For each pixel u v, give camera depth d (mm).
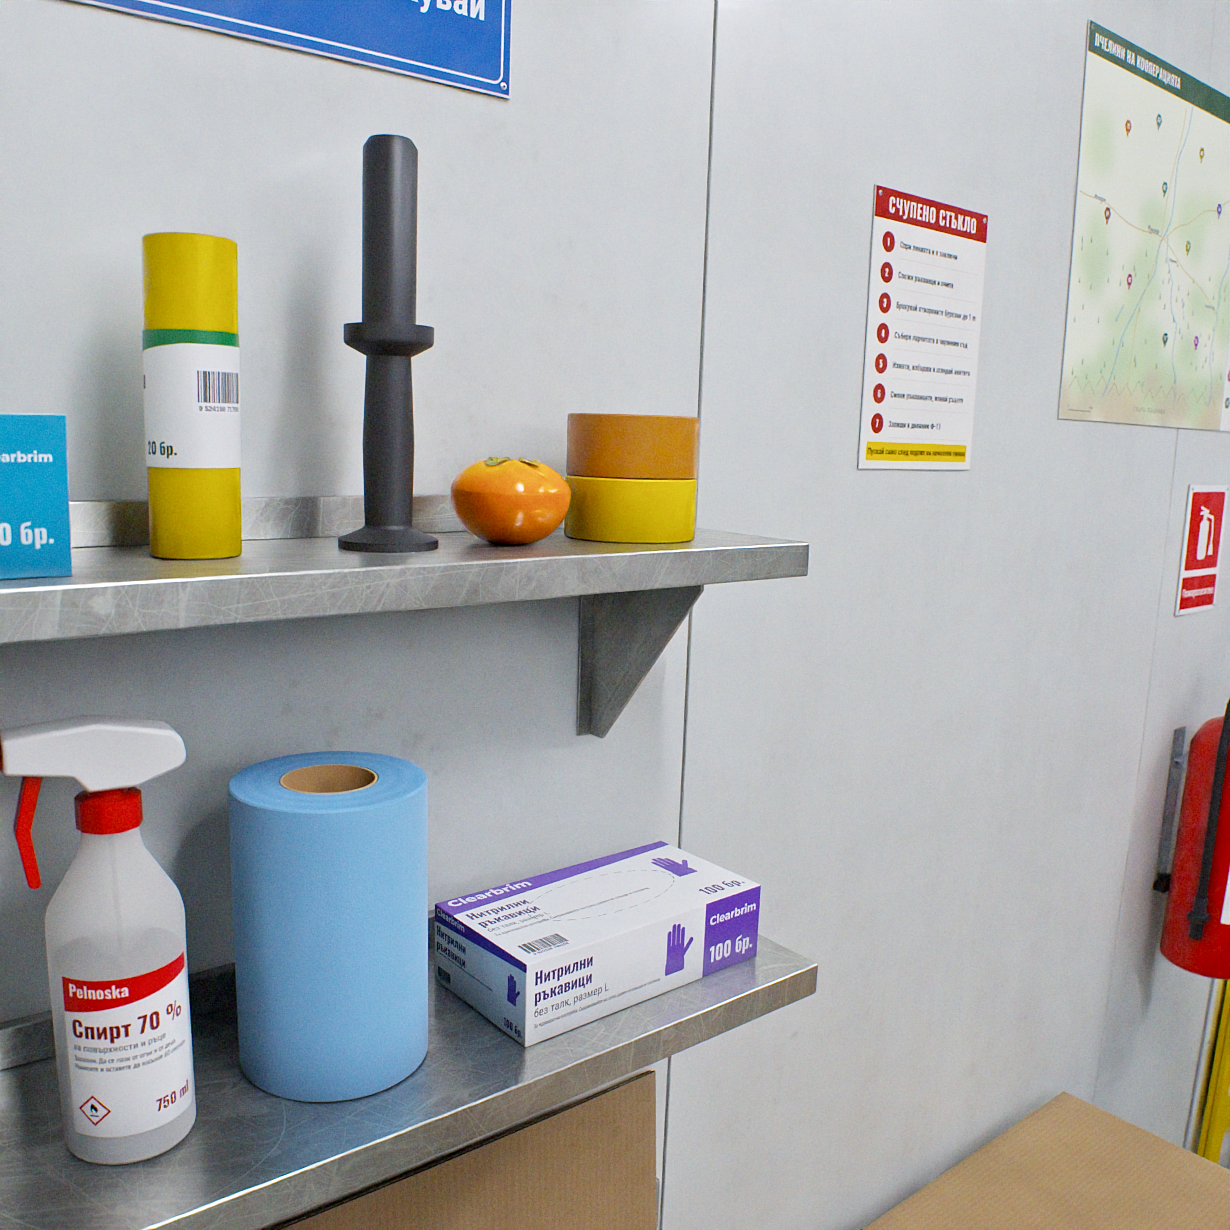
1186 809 1761
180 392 639
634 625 948
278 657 816
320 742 848
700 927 881
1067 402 1435
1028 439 1395
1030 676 1487
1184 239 1575
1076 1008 1744
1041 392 1398
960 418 1292
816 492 1158
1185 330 1616
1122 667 1653
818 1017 1307
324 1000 694
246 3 722
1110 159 1417
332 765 765
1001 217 1289
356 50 775
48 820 730
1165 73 1476
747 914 916
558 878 921
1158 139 1488
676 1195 1197
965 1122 1577
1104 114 1393
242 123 738
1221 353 1704
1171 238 1550
